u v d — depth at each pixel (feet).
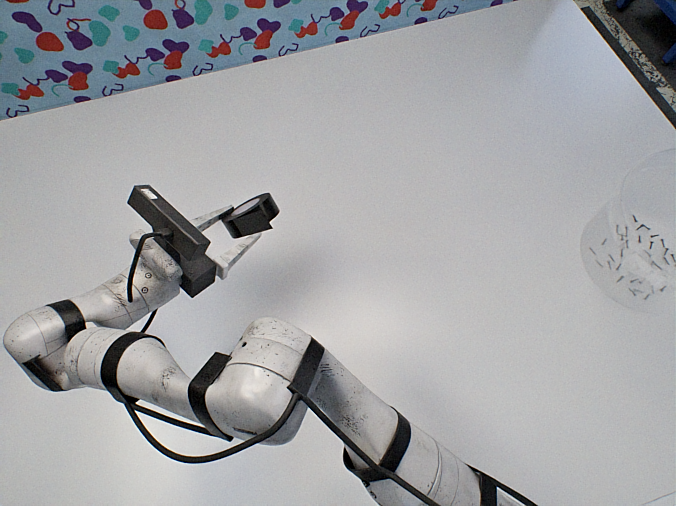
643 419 2.871
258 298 3.213
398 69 4.107
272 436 1.286
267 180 3.623
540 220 3.461
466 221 3.461
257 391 1.249
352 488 2.717
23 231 3.443
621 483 2.724
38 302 3.210
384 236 3.411
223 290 3.239
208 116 3.894
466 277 3.271
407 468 1.454
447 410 2.897
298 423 1.306
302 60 4.159
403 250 3.362
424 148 3.745
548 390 2.945
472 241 3.390
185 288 2.175
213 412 1.310
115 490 2.721
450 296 3.212
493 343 3.073
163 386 1.400
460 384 2.963
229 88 4.024
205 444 2.821
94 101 3.967
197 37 3.745
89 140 3.794
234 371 1.306
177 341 3.089
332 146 3.758
